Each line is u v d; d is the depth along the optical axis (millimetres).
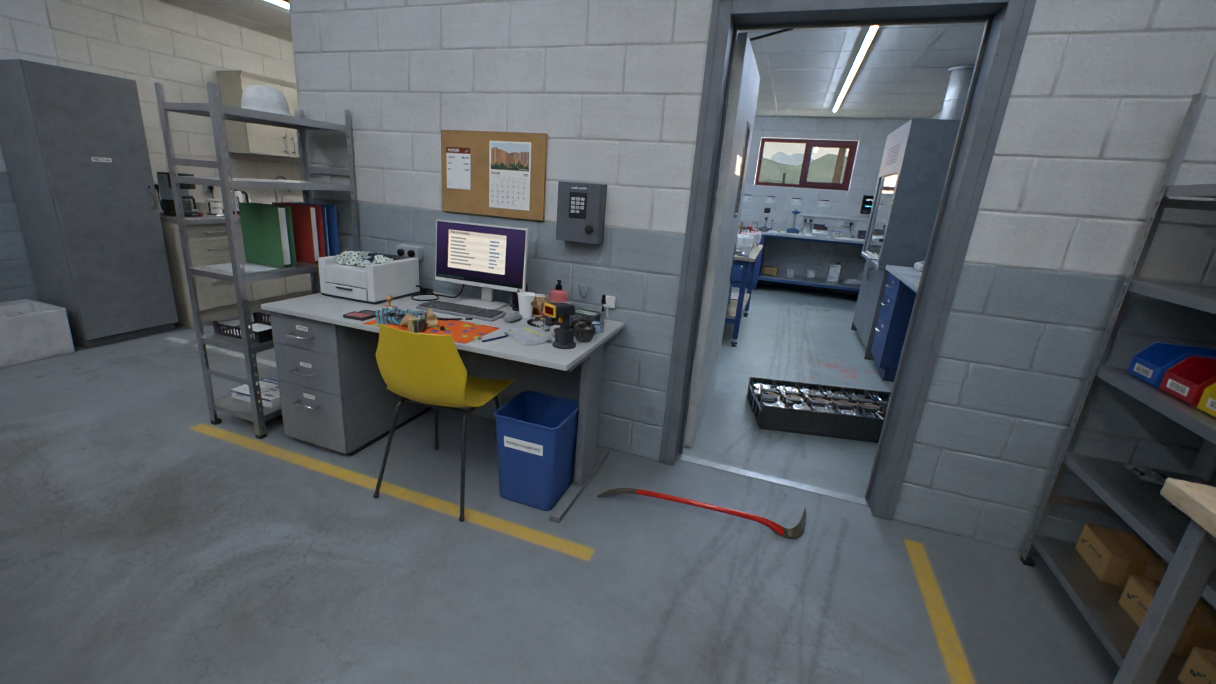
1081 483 2027
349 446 2495
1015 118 1823
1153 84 1677
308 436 2550
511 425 2140
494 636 1590
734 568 1953
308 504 2148
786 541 2128
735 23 2157
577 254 2561
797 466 2734
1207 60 1620
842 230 7800
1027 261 1913
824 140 7672
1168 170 1658
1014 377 2020
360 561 1856
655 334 2517
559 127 2432
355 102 2811
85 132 3432
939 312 2046
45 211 3412
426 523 2082
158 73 4186
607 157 2385
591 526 2136
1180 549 1018
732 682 1495
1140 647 1073
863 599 1845
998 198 1897
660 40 2179
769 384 3521
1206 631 1486
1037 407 2017
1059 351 1946
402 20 2587
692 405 2778
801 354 4728
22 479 2178
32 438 2488
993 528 2184
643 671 1510
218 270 2492
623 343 2591
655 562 1955
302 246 2824
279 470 2371
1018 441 2070
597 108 2346
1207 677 1367
